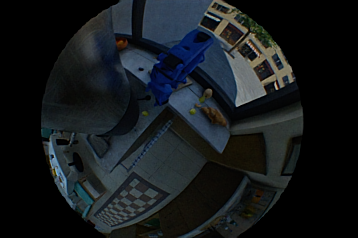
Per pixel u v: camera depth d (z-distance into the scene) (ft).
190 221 1.289
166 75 0.519
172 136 4.114
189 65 0.595
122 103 0.536
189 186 3.399
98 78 0.204
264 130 0.541
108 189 2.606
